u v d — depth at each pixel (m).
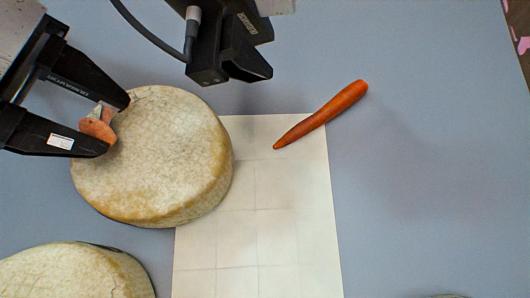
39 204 0.452
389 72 0.532
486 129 0.502
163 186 0.363
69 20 0.553
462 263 0.437
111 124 0.387
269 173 0.472
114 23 0.553
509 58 0.544
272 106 0.508
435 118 0.506
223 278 0.424
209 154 0.377
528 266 0.438
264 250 0.437
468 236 0.449
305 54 0.541
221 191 0.415
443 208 0.461
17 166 0.469
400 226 0.451
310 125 0.477
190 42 0.238
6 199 0.454
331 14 0.568
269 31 0.342
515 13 0.553
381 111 0.509
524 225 0.455
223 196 0.436
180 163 0.372
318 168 0.476
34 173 0.466
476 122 0.505
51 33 0.312
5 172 0.466
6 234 0.439
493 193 0.469
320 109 0.486
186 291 0.419
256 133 0.492
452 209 0.460
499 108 0.514
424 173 0.477
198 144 0.380
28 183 0.461
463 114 0.510
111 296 0.327
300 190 0.464
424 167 0.480
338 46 0.547
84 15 0.557
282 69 0.531
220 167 0.377
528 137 0.499
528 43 0.528
